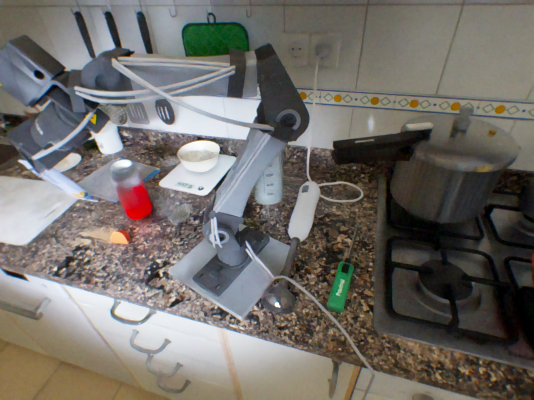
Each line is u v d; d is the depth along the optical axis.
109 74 0.390
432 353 0.527
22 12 0.982
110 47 0.969
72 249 0.749
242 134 1.028
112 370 1.169
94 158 1.094
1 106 1.283
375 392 0.657
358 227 0.754
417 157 0.648
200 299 0.627
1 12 1.004
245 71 0.402
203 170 0.936
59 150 0.486
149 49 0.867
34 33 1.018
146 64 0.381
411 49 0.742
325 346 0.543
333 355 0.544
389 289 0.604
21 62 0.383
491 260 0.650
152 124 1.112
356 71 0.807
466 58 0.722
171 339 0.803
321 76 0.840
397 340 0.547
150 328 0.798
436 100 0.794
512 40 0.677
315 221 0.797
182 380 0.998
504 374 0.497
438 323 0.546
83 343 1.055
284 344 0.572
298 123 0.457
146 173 0.998
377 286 0.629
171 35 0.889
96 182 0.968
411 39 0.729
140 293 0.643
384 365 0.516
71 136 0.418
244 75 0.406
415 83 0.785
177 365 0.896
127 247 0.748
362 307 0.600
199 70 0.406
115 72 0.388
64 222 0.829
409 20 0.708
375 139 0.655
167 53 0.927
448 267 0.629
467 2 0.660
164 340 0.812
